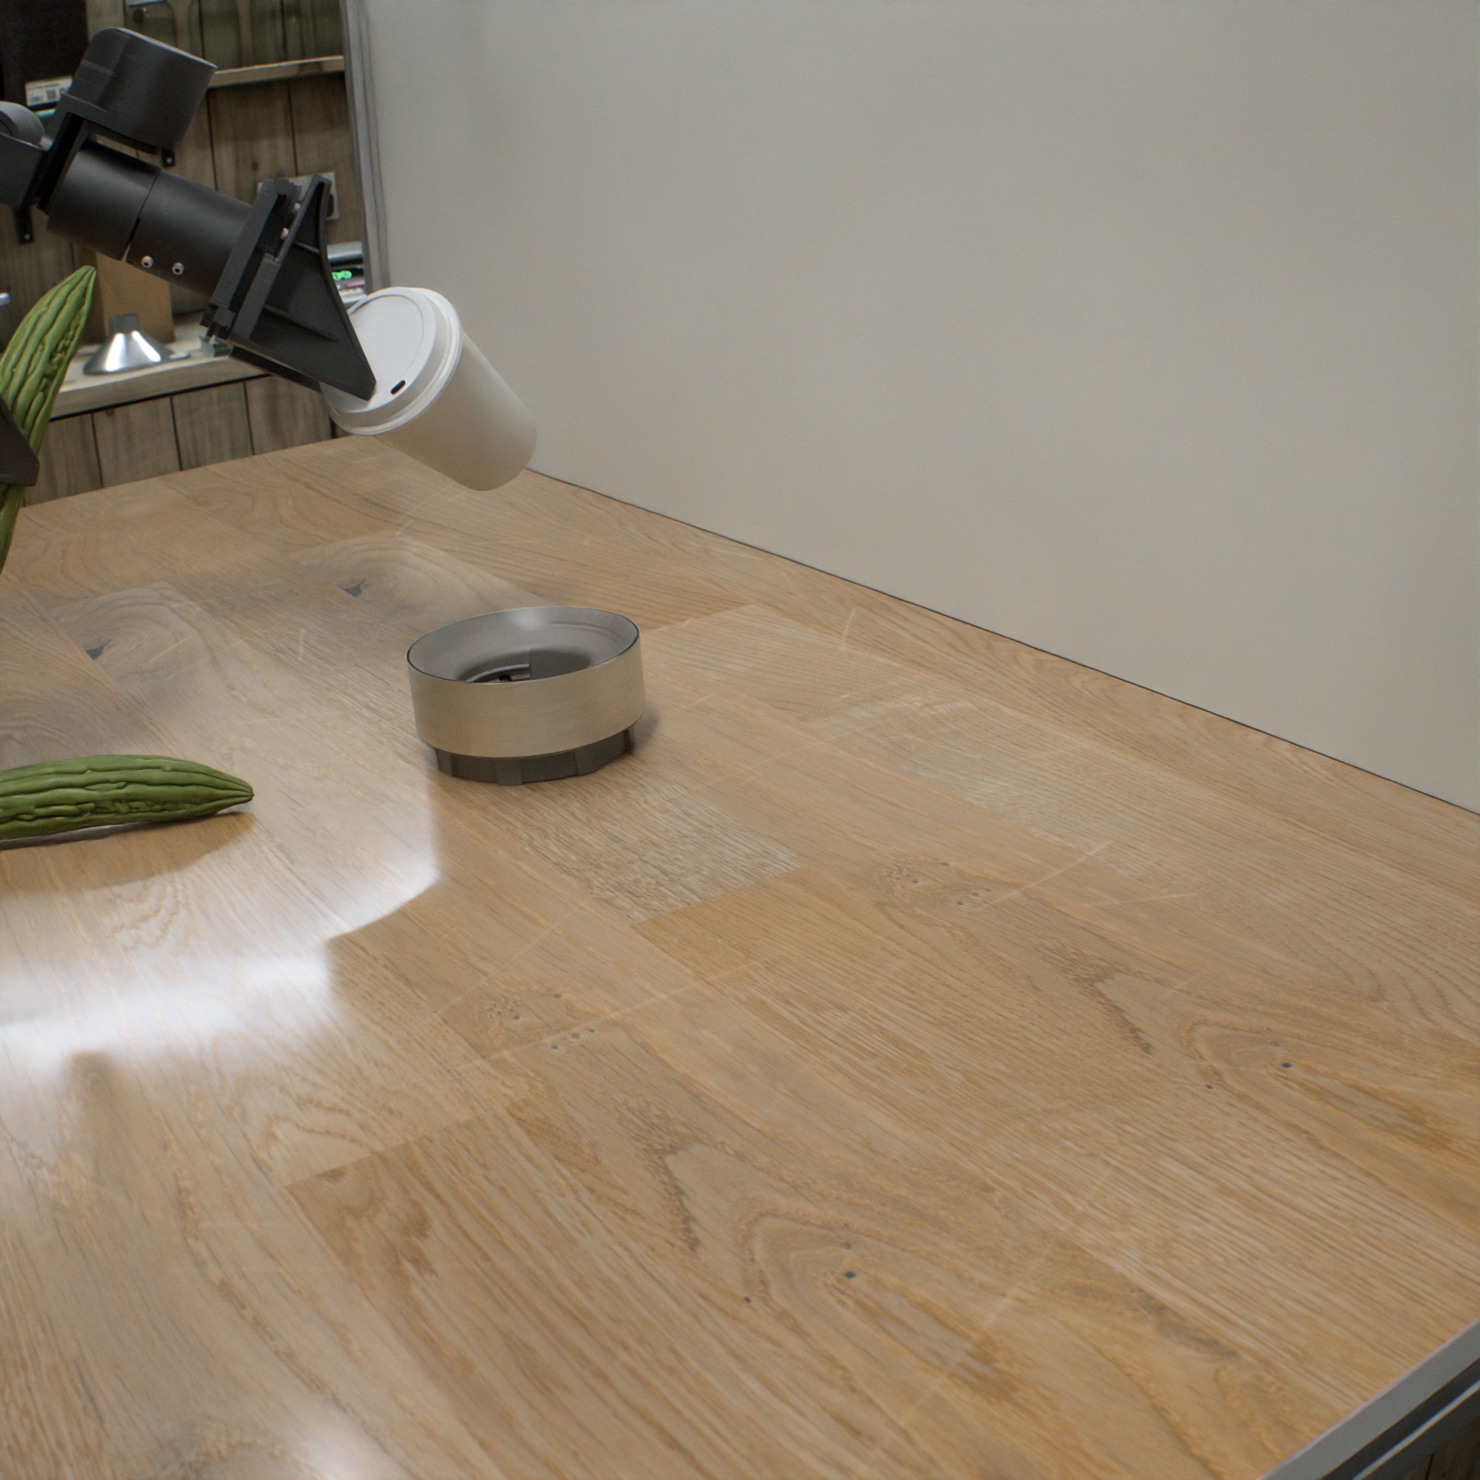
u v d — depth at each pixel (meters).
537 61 1.344
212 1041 0.672
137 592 1.273
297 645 1.125
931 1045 0.642
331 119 3.029
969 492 1.045
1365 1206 0.531
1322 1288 0.497
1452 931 0.688
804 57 1.061
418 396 0.950
